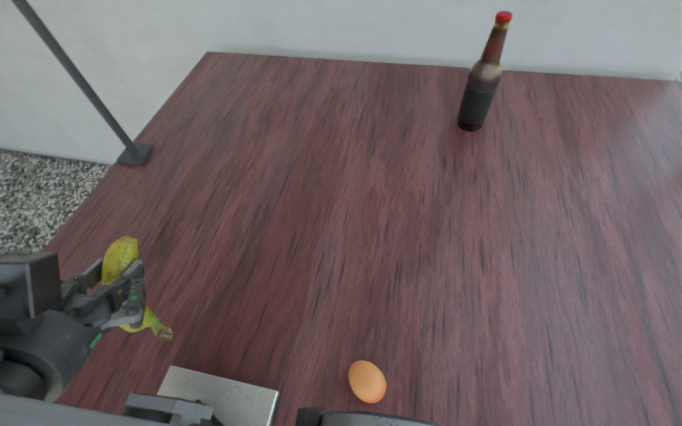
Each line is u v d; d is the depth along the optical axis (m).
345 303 0.530
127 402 0.318
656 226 0.580
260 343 0.501
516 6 0.799
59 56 0.562
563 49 0.852
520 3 0.793
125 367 0.492
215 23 1.007
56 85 1.388
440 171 0.682
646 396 0.434
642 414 0.423
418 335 0.495
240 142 0.768
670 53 0.806
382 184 0.670
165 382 0.462
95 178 1.748
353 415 0.149
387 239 0.595
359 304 0.528
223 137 0.782
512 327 0.494
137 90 1.307
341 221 0.623
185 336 0.513
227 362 0.488
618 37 0.804
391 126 0.772
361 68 0.919
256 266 0.578
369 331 0.503
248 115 0.825
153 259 0.597
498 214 0.613
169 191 0.691
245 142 0.767
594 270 0.539
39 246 1.512
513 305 0.513
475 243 0.580
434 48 0.922
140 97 1.334
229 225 0.632
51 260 0.274
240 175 0.707
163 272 0.581
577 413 0.428
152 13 1.027
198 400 0.442
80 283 0.385
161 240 0.621
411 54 0.950
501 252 0.567
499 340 0.485
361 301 0.531
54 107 1.509
